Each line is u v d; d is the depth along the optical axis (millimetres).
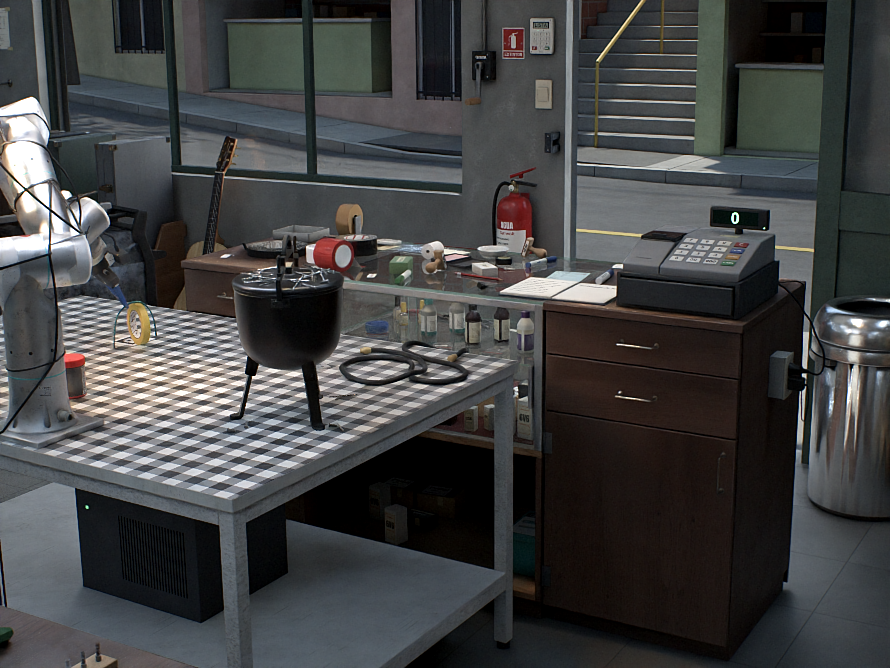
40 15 6746
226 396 3185
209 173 6418
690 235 3529
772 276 3529
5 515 4005
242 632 2617
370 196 5902
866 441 4420
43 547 3767
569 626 3766
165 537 3298
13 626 1941
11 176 2805
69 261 2846
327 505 4222
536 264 3996
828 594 3944
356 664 3089
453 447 4485
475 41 5474
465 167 5626
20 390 2867
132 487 2669
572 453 3591
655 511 3501
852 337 4356
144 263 5691
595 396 3519
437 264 3925
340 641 3201
